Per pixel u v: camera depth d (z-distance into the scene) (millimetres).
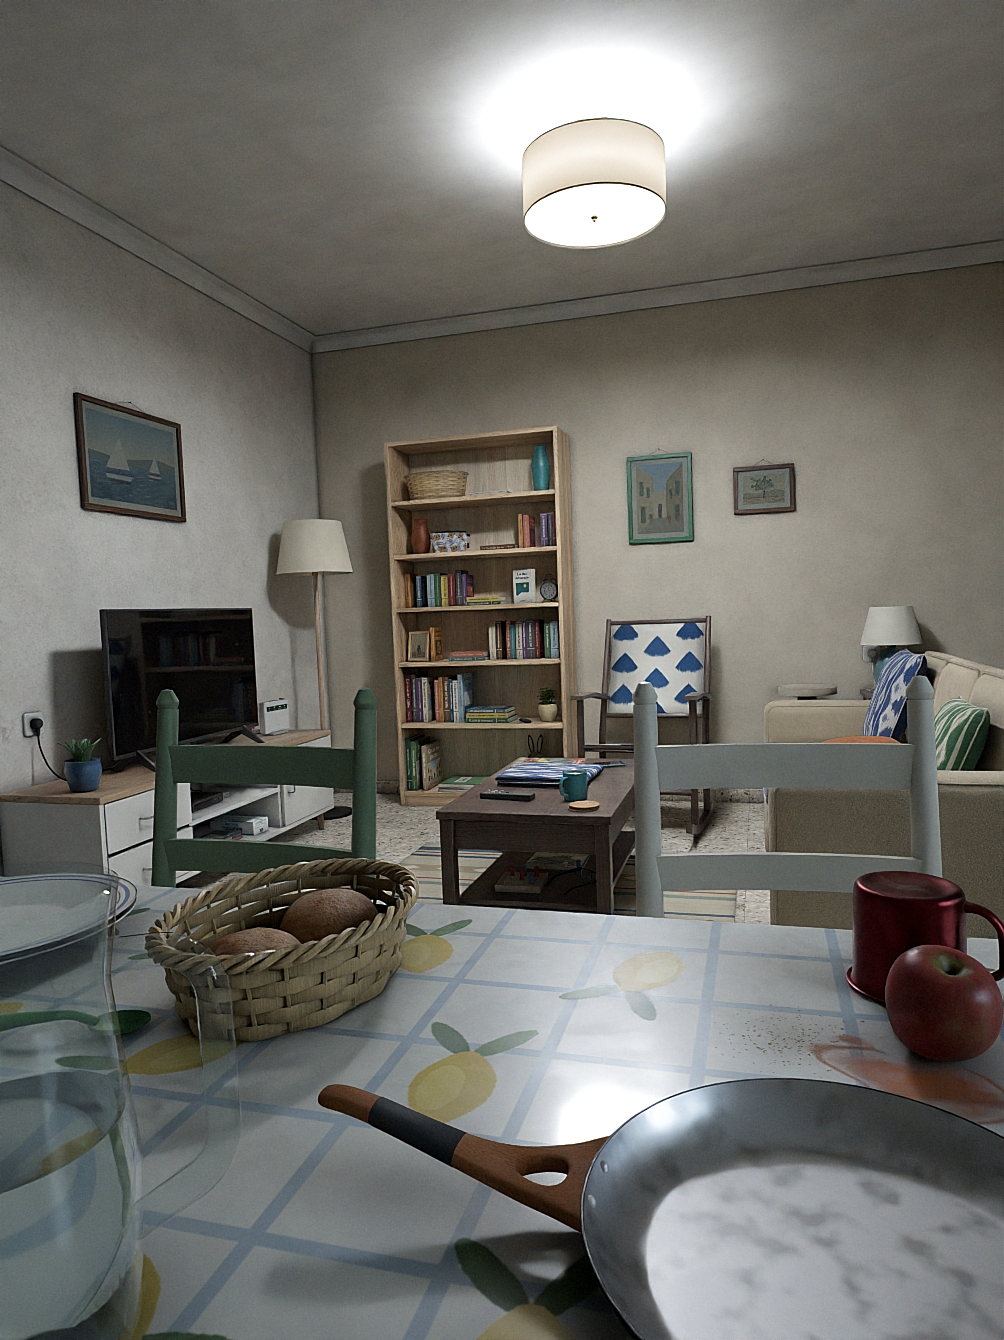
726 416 4492
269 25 2395
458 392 4884
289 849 1207
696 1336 352
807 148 3152
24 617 3087
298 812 4049
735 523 4519
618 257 4067
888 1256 391
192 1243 420
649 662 4482
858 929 663
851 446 4336
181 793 3235
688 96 2803
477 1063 578
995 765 2337
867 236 3936
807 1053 575
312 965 621
